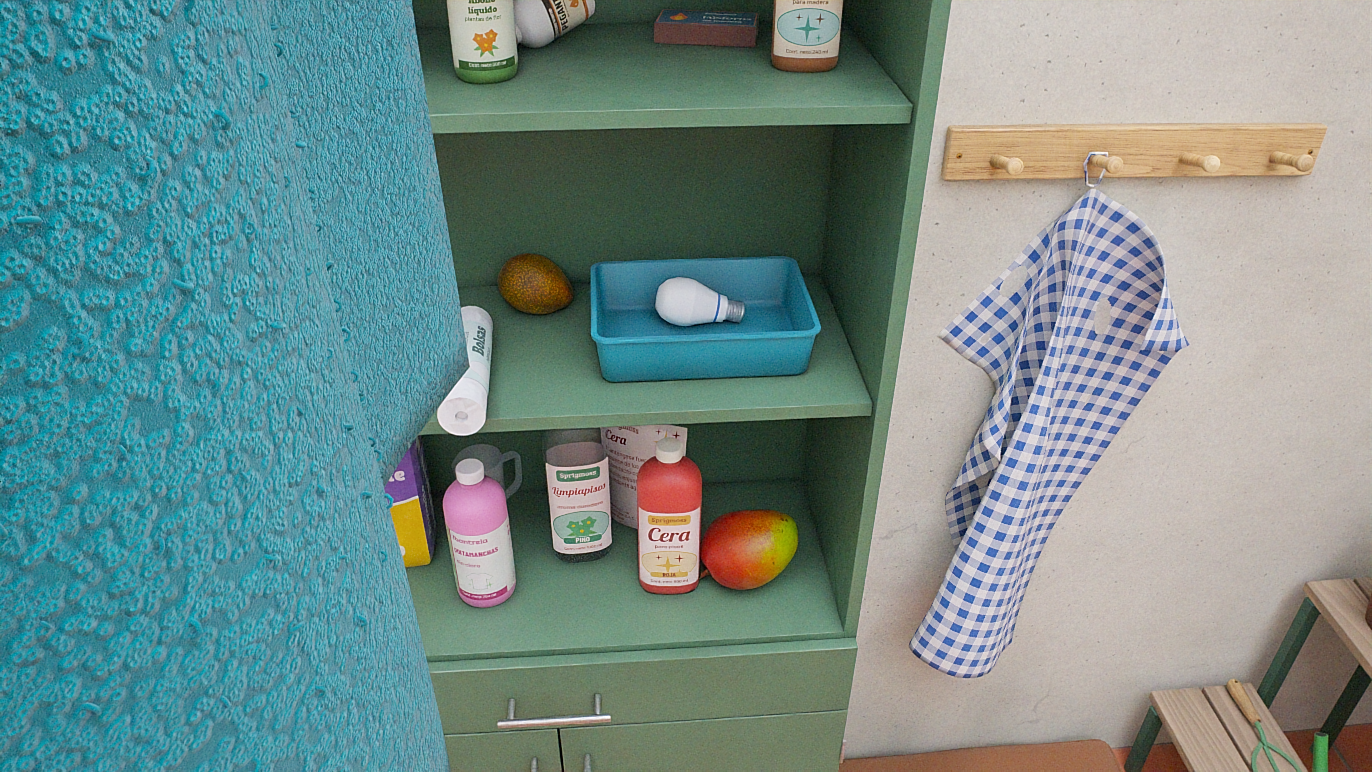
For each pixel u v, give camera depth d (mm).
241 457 119
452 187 1257
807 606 1352
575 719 1281
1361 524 1762
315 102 247
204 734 122
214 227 110
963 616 1578
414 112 294
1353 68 1272
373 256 283
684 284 1217
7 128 84
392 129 285
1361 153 1343
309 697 140
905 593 1755
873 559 1700
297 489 133
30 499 95
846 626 1310
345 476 149
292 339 129
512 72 978
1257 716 1845
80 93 90
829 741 1416
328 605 143
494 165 1245
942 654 1618
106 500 102
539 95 943
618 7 1151
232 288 115
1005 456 1458
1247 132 1291
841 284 1255
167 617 113
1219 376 1542
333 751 148
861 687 1891
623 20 1159
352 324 274
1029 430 1436
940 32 882
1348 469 1681
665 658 1290
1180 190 1353
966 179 1298
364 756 158
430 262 316
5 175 85
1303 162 1251
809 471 1511
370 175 277
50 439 95
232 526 120
